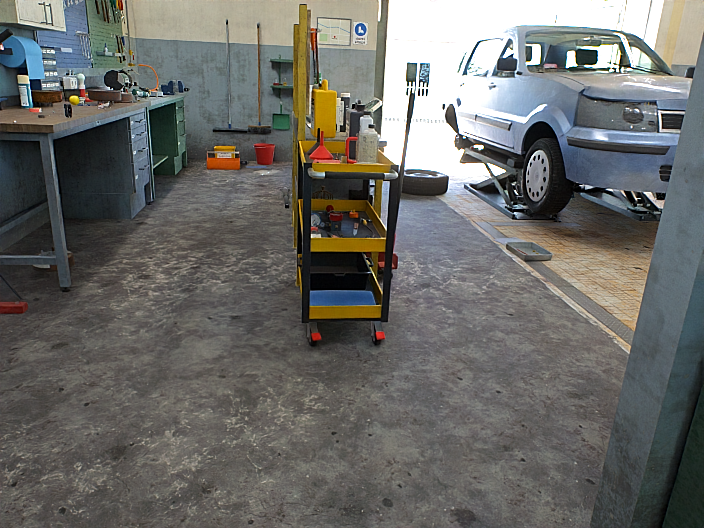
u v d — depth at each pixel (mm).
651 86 3931
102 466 1754
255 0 7012
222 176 6473
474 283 3474
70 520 1541
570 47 6813
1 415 1980
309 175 2211
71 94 4805
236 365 2382
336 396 2193
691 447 1278
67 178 4371
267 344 2576
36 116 3097
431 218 5014
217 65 7207
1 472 1707
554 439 1988
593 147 3832
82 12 5066
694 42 7379
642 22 7570
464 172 7515
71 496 1627
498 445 1941
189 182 6055
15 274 3268
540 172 4437
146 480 1704
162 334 2626
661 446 1345
